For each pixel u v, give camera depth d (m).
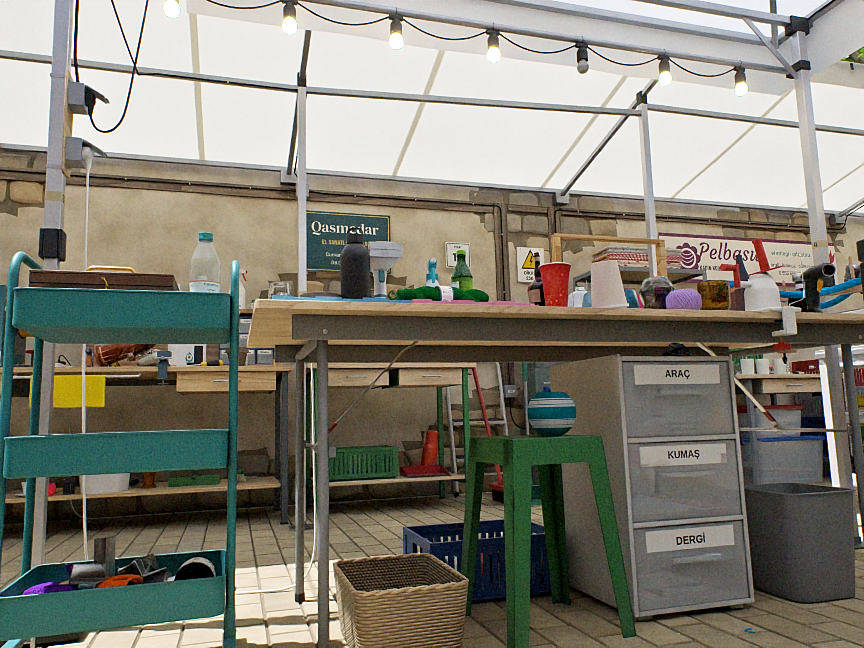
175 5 2.003
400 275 4.404
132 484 3.487
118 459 1.264
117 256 3.901
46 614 1.197
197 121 3.739
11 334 1.275
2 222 3.760
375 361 2.066
